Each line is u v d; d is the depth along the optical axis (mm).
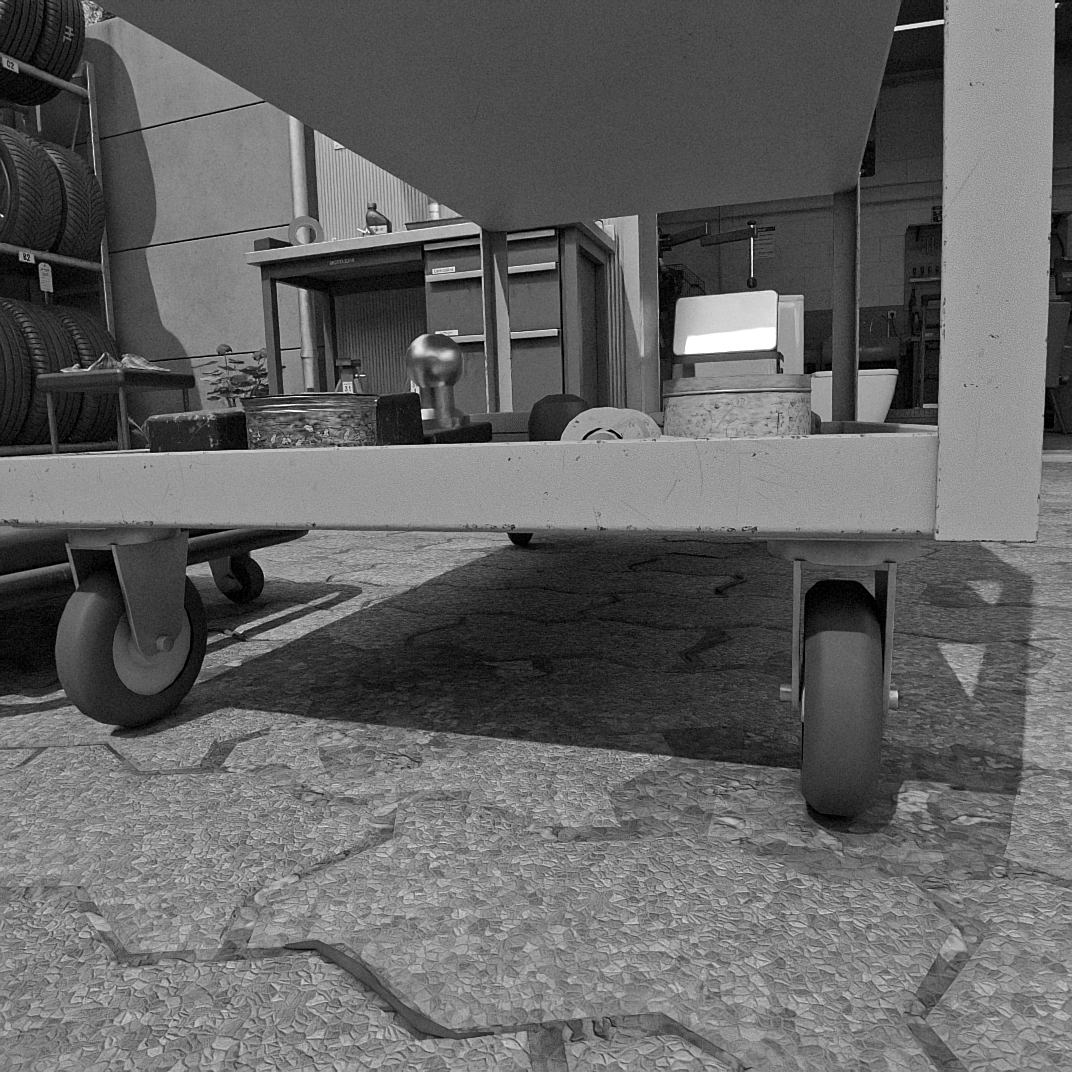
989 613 641
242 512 335
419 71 586
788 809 334
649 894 276
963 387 236
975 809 327
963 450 238
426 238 2595
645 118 694
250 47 536
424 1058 205
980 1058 197
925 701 450
